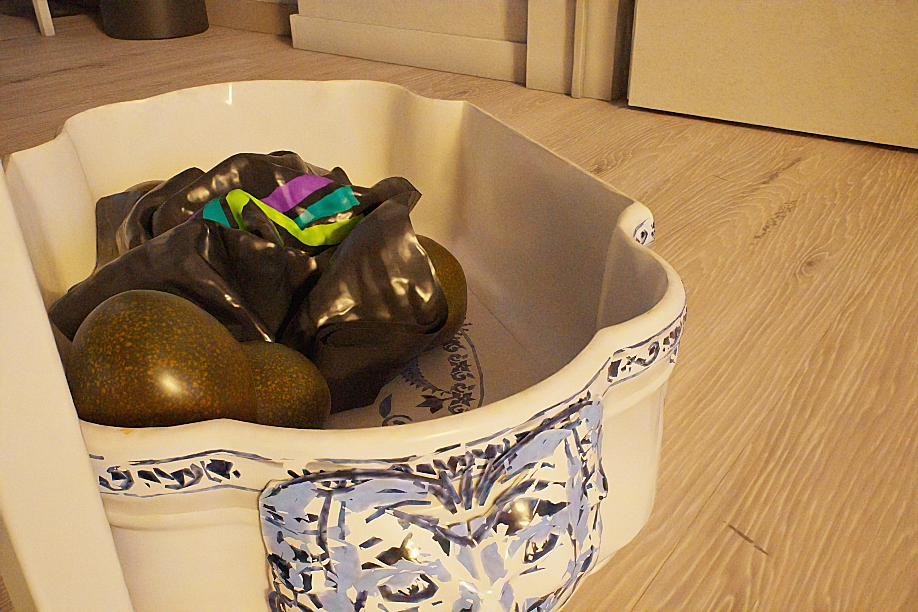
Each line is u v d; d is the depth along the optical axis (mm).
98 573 151
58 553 143
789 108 924
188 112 594
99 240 506
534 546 248
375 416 412
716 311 573
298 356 360
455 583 235
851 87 876
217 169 463
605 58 1073
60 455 138
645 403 295
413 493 230
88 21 1760
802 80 904
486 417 231
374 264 413
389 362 393
